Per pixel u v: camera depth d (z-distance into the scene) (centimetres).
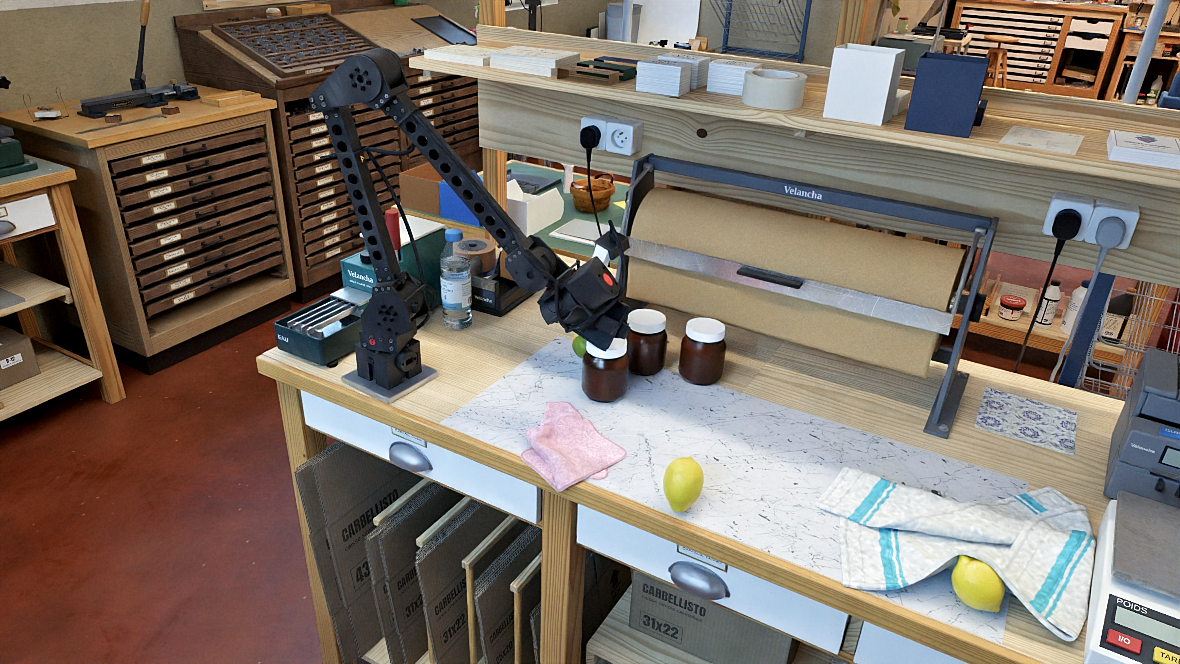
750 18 607.1
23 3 298.4
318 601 190.5
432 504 185.0
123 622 214.0
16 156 259.2
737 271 150.5
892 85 131.6
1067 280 440.6
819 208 165.3
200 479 266.8
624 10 171.2
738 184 159.4
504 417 143.6
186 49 351.4
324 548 175.0
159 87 320.5
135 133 285.8
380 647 192.6
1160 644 96.8
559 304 134.3
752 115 140.5
